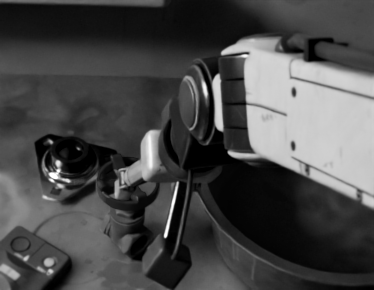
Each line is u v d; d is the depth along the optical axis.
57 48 0.875
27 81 0.875
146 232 0.671
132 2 0.726
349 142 0.224
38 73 0.903
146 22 0.854
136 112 0.849
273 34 0.305
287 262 0.579
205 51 0.892
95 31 0.859
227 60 0.306
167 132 0.440
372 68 0.214
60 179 0.735
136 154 0.795
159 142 0.441
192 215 0.735
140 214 0.658
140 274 0.673
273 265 0.572
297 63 0.257
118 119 0.836
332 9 0.854
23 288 0.630
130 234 0.664
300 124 0.256
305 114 0.251
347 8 0.854
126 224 0.651
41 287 0.634
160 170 0.454
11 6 0.824
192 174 0.421
